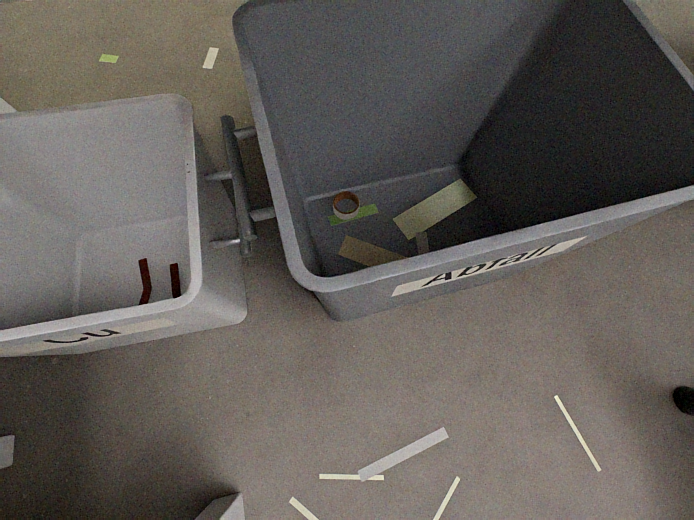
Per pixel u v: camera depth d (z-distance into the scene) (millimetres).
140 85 617
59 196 427
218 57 646
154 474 413
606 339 488
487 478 424
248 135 283
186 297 266
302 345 471
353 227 529
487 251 202
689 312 506
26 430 425
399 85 379
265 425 436
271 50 302
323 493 413
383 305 403
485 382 462
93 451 420
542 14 344
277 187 211
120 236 511
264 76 317
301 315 485
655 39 268
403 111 420
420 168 554
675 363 480
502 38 358
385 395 453
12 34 649
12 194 406
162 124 358
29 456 415
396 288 283
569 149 368
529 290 509
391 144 474
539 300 504
